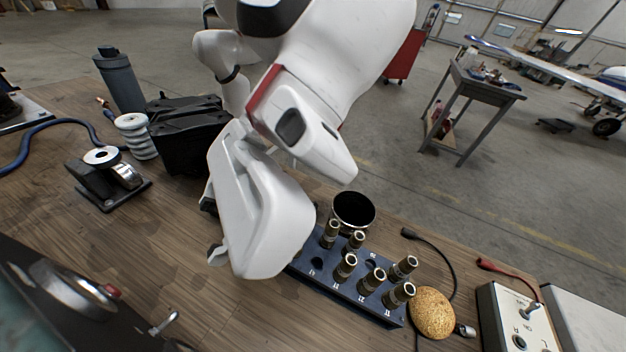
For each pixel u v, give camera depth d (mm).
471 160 2486
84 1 5920
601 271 1511
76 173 310
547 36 9403
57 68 2685
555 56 8340
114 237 325
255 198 166
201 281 301
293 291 312
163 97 515
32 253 155
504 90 1700
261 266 145
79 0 5790
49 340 80
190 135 342
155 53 3667
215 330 260
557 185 2384
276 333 269
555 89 8203
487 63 10448
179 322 260
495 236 1628
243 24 189
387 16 144
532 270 1433
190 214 381
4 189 351
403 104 3529
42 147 441
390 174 2023
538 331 273
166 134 312
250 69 3674
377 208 464
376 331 287
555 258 1545
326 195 471
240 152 182
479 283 363
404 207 1722
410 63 3981
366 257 324
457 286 349
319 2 153
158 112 350
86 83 690
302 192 182
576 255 1599
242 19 186
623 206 2274
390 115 3082
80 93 636
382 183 1906
